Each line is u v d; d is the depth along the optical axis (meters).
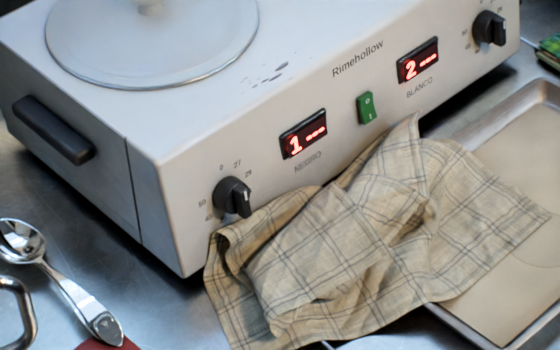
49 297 1.044
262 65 1.043
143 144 0.976
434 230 1.052
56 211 1.120
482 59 1.201
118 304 1.035
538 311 1.008
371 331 1.000
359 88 1.092
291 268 1.007
